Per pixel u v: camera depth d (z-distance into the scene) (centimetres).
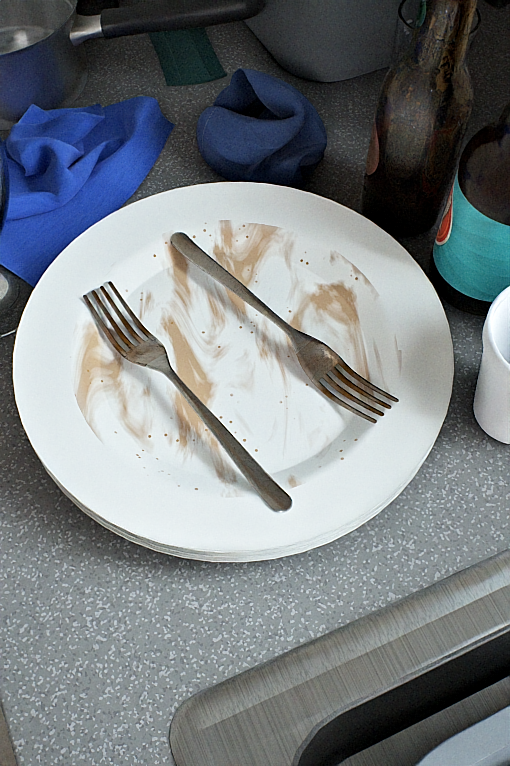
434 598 41.5
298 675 39.4
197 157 59.3
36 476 45.3
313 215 51.3
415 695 45.9
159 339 47.7
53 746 37.7
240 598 41.7
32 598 41.6
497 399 42.7
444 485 45.4
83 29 58.4
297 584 42.2
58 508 44.3
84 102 62.5
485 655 45.1
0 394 48.1
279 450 43.9
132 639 40.5
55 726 38.2
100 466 41.7
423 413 43.6
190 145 60.0
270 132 54.2
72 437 42.6
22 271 52.5
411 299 47.8
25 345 45.4
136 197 57.0
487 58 66.3
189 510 40.5
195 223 51.1
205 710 38.4
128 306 48.2
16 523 43.8
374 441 42.9
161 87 63.6
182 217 51.2
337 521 40.0
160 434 44.3
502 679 55.8
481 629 40.8
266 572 42.5
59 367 45.0
